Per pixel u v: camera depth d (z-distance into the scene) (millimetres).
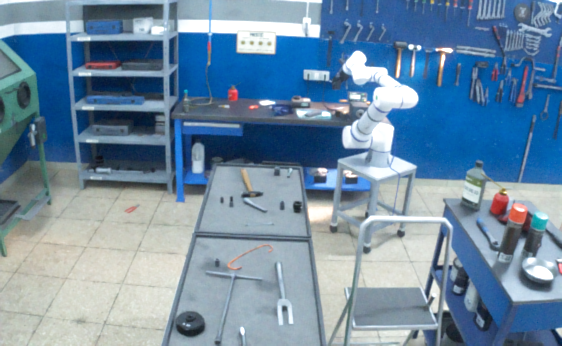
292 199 2080
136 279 2942
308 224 1854
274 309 1384
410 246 3525
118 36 3551
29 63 4022
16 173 4159
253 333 1279
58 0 3801
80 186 4067
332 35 3994
